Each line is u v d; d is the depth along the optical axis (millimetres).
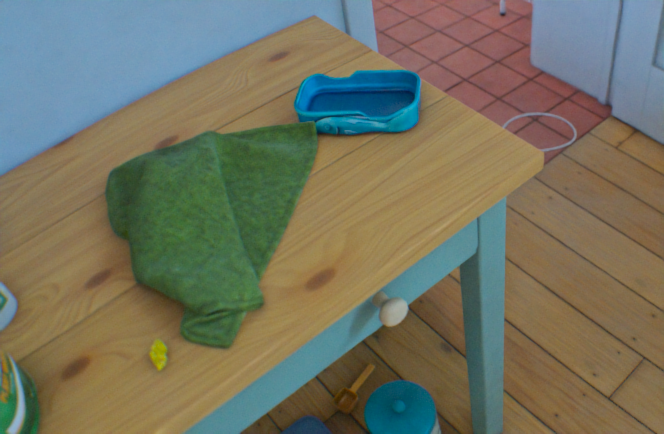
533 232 1505
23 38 562
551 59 1984
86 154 615
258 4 801
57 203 555
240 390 445
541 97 1926
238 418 495
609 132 1805
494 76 2005
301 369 535
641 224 1534
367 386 1176
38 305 459
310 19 843
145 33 687
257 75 735
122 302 472
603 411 1155
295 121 667
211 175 551
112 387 411
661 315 1329
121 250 516
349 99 691
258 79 728
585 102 1913
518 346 1263
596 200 1593
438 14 2315
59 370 414
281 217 554
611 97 1883
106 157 612
